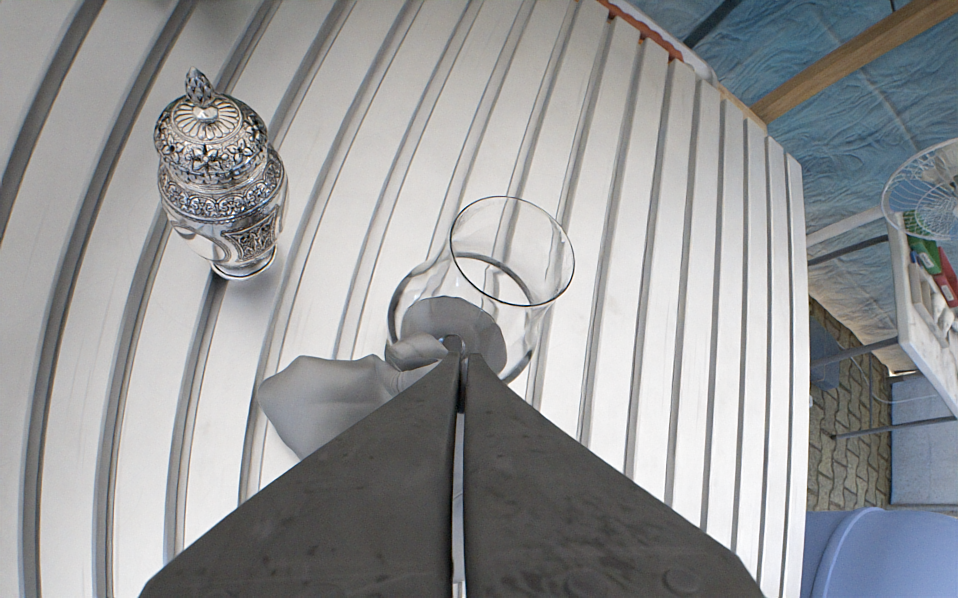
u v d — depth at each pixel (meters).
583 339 0.253
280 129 0.117
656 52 0.239
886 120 0.786
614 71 0.221
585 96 0.214
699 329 0.313
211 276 0.117
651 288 0.280
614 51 0.215
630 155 0.248
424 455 0.059
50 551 0.090
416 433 0.063
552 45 0.185
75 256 0.075
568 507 0.057
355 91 0.126
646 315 0.282
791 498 0.408
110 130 0.064
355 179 0.146
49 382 0.083
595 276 0.250
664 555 0.055
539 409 0.243
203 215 0.078
